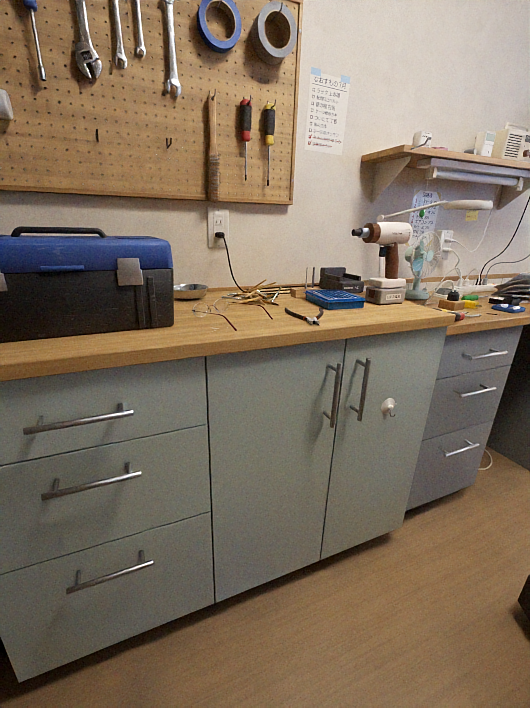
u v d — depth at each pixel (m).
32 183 0.844
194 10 0.854
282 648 0.905
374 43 1.075
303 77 1.027
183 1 0.840
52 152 0.839
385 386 0.904
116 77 0.839
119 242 0.634
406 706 0.800
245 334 0.692
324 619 0.974
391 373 0.896
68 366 0.561
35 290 0.601
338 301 0.911
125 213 0.965
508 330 1.121
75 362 0.563
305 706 0.796
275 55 0.909
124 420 0.648
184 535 0.805
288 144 1.058
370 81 1.111
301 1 0.934
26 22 0.747
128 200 0.957
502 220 1.570
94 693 0.810
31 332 0.623
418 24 1.110
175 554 0.814
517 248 1.678
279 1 0.918
